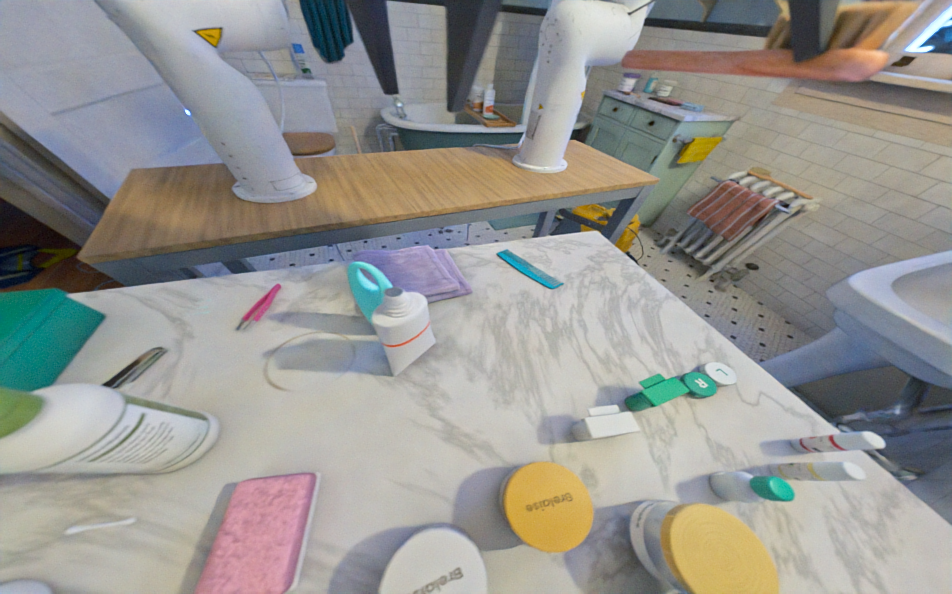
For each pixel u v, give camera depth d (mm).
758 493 223
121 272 400
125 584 194
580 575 212
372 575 205
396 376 315
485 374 325
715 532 188
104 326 335
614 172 700
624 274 472
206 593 178
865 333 588
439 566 181
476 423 285
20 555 200
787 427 305
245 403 284
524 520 200
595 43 482
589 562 218
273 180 473
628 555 222
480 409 296
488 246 502
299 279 412
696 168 1735
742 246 1454
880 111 1089
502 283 436
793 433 301
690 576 172
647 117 1569
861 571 225
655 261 1839
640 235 2054
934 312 708
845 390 1088
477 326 373
